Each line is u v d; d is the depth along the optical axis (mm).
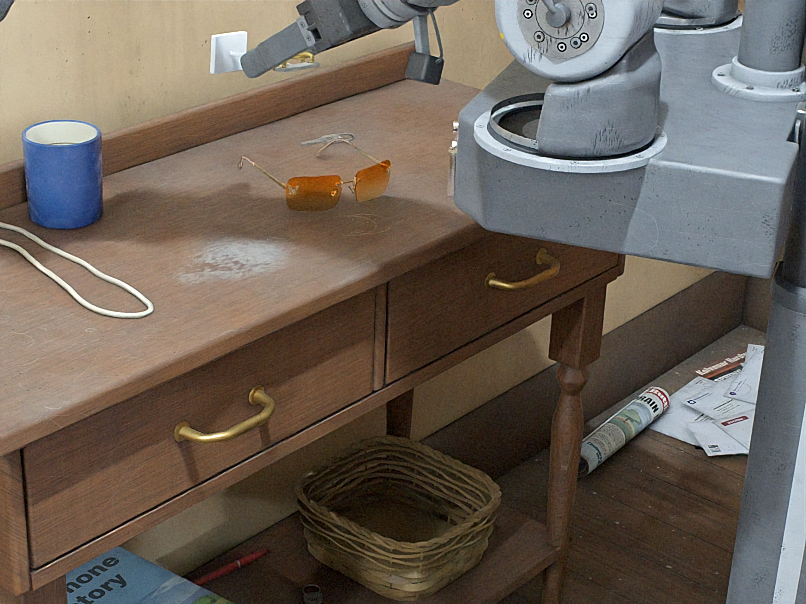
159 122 1810
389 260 1598
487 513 2072
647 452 2797
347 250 1615
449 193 1756
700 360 3120
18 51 1684
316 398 1604
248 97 1907
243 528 2235
